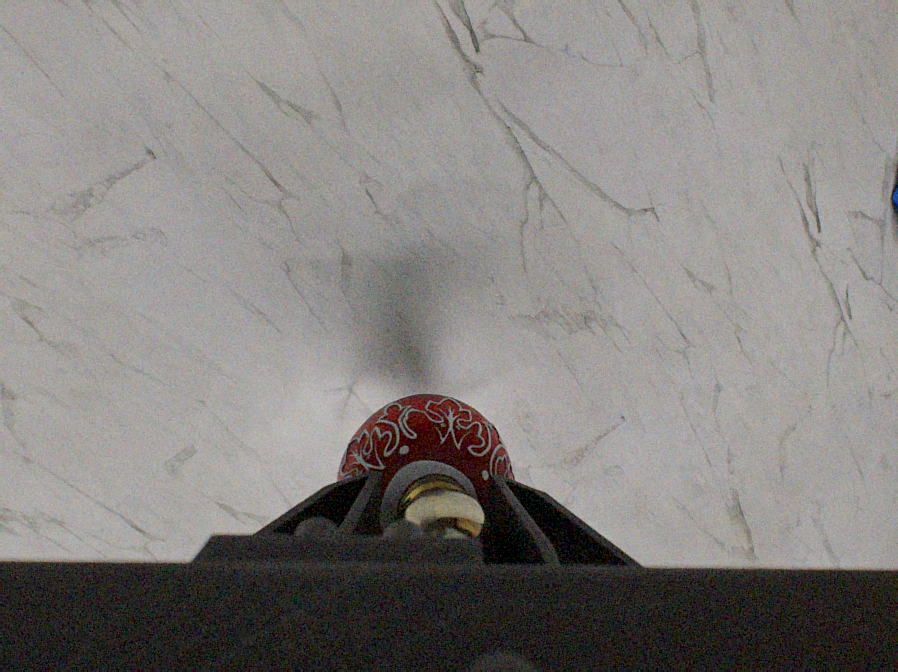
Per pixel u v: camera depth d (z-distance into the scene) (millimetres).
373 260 209
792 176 259
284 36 184
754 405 283
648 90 228
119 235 182
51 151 172
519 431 244
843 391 300
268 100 187
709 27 230
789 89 248
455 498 69
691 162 241
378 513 86
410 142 204
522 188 220
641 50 223
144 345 191
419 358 223
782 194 259
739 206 254
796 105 251
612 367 251
